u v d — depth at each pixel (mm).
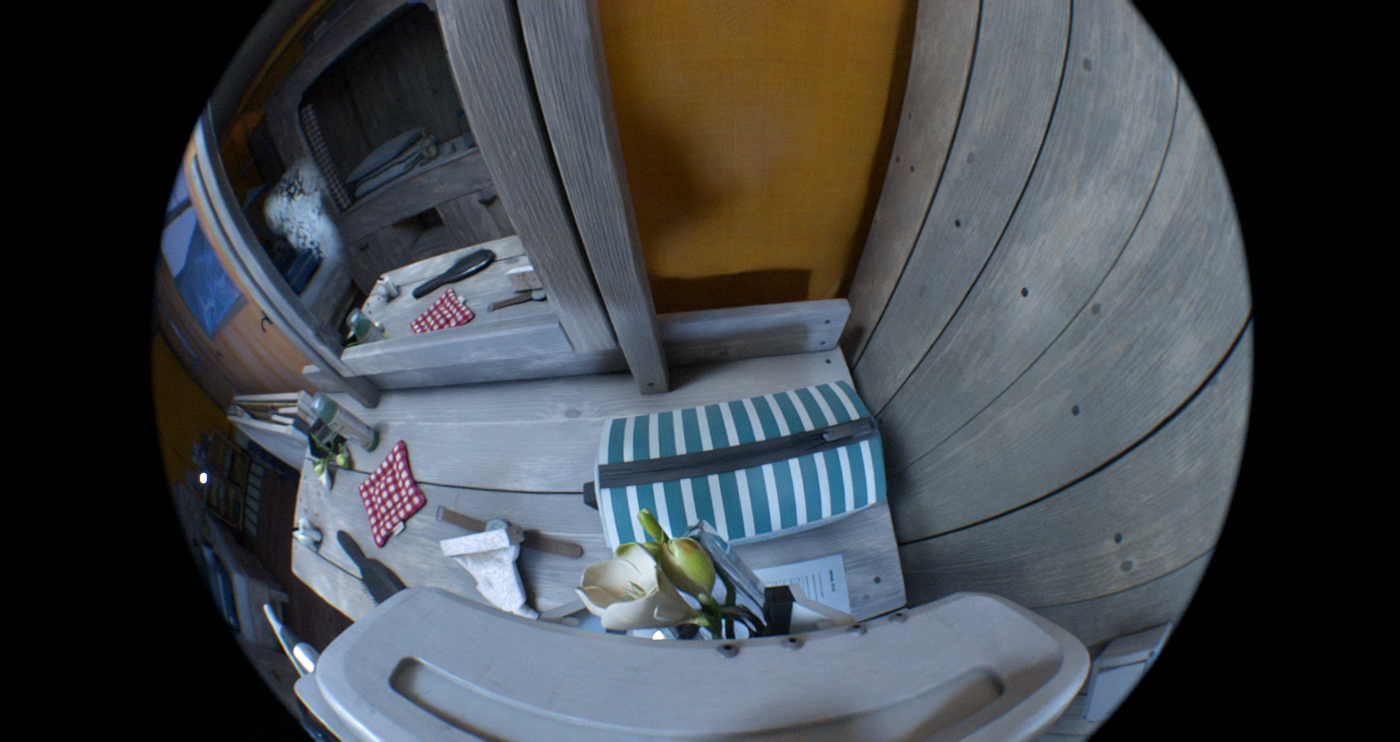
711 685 54
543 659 56
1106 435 104
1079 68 59
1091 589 75
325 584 230
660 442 286
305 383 642
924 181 288
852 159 381
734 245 485
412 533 331
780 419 293
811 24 237
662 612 86
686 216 441
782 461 266
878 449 268
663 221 444
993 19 105
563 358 444
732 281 545
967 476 261
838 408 294
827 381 457
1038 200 150
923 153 275
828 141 359
